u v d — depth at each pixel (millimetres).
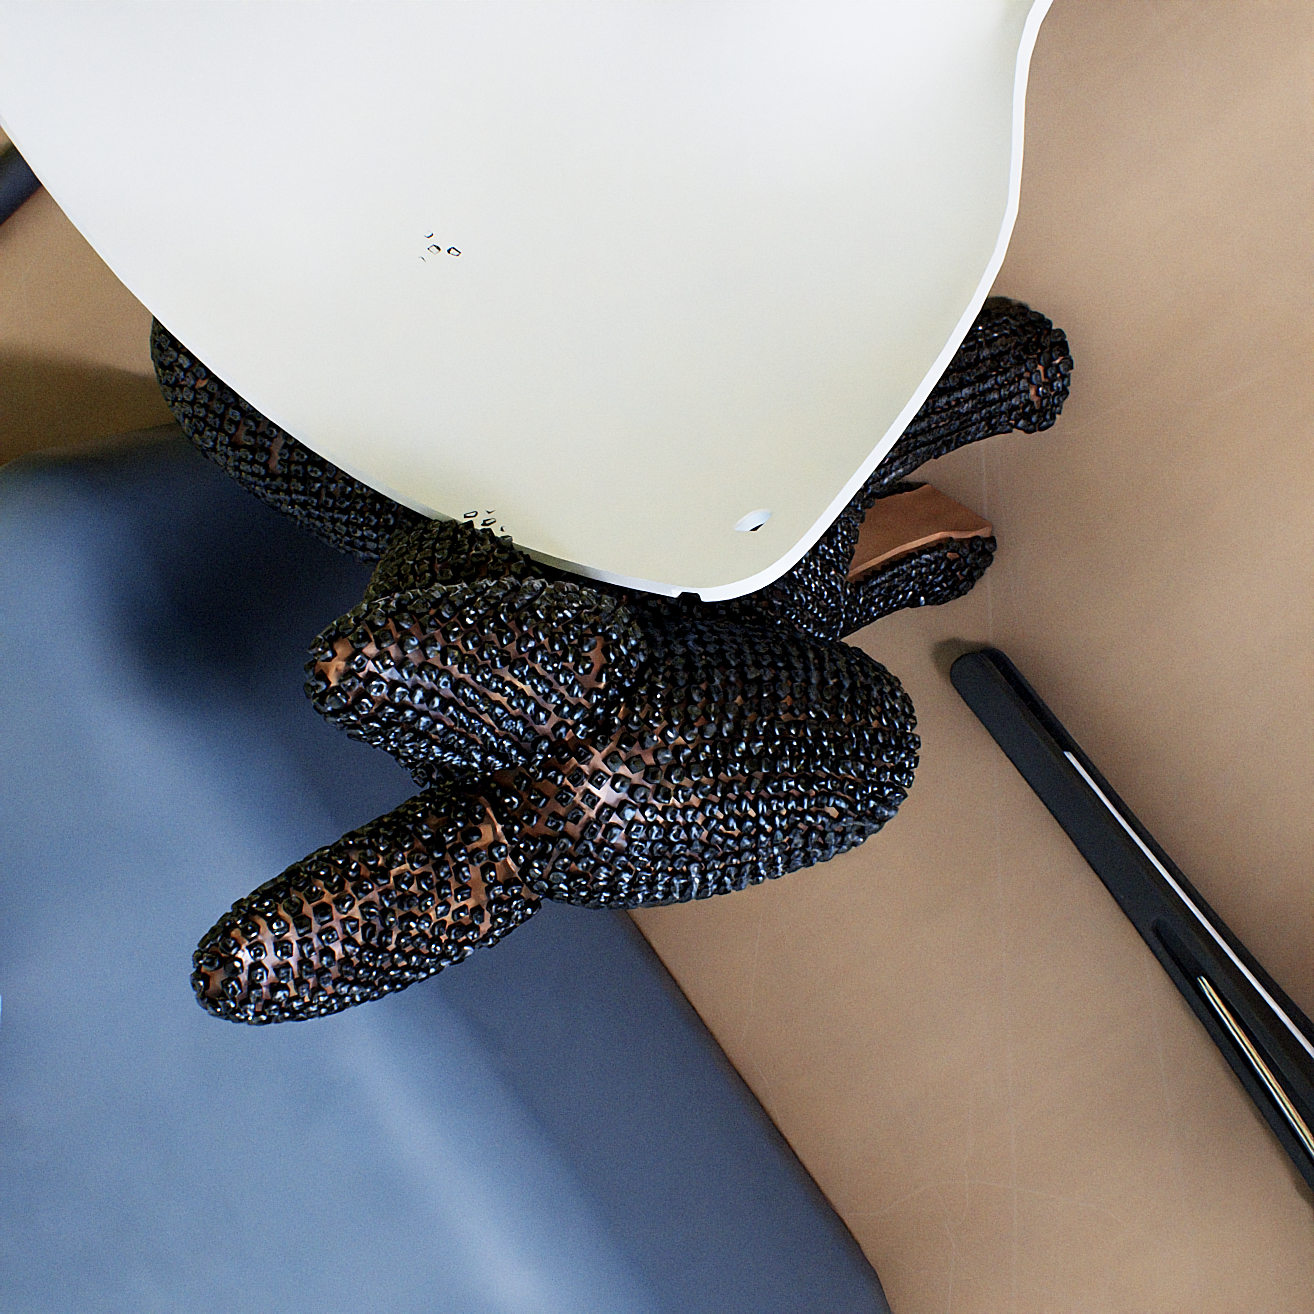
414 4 392
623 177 383
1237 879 428
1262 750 424
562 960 438
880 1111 455
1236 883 429
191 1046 420
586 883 331
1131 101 419
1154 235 420
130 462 438
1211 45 414
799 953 456
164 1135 424
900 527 424
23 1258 436
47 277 492
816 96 378
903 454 394
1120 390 425
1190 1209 438
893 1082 453
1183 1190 438
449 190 382
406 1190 411
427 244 379
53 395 494
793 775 339
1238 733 425
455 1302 409
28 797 425
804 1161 461
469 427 360
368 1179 412
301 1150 415
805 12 378
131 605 423
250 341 367
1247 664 424
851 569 410
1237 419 419
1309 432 416
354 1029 413
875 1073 454
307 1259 417
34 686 422
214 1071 419
